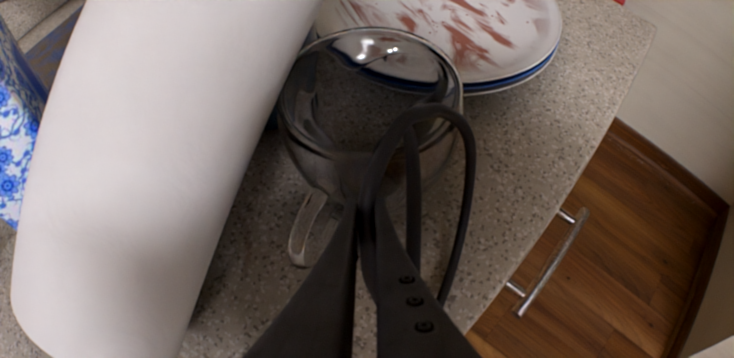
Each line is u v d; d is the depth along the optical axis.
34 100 0.180
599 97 0.304
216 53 0.141
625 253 1.154
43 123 0.142
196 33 0.135
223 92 0.148
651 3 0.961
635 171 1.309
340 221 0.129
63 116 0.133
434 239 0.251
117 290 0.146
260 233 0.261
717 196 1.130
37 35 0.435
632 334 1.013
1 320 0.230
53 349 0.142
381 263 0.103
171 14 0.130
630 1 1.015
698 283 1.034
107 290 0.144
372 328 0.225
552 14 0.316
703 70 0.943
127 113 0.133
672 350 0.927
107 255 0.141
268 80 0.165
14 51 0.173
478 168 0.276
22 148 0.171
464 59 0.302
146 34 0.129
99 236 0.139
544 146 0.282
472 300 0.229
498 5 0.342
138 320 0.156
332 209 0.267
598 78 0.315
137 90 0.133
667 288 1.069
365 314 0.230
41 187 0.137
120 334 0.152
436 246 0.249
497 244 0.246
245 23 0.143
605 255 1.159
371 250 0.145
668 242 1.151
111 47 0.129
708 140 1.062
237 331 0.228
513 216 0.255
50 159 0.135
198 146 0.150
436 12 0.339
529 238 0.246
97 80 0.130
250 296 0.239
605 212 1.237
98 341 0.147
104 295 0.144
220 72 0.144
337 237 0.118
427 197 0.267
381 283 0.094
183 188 0.151
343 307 0.087
